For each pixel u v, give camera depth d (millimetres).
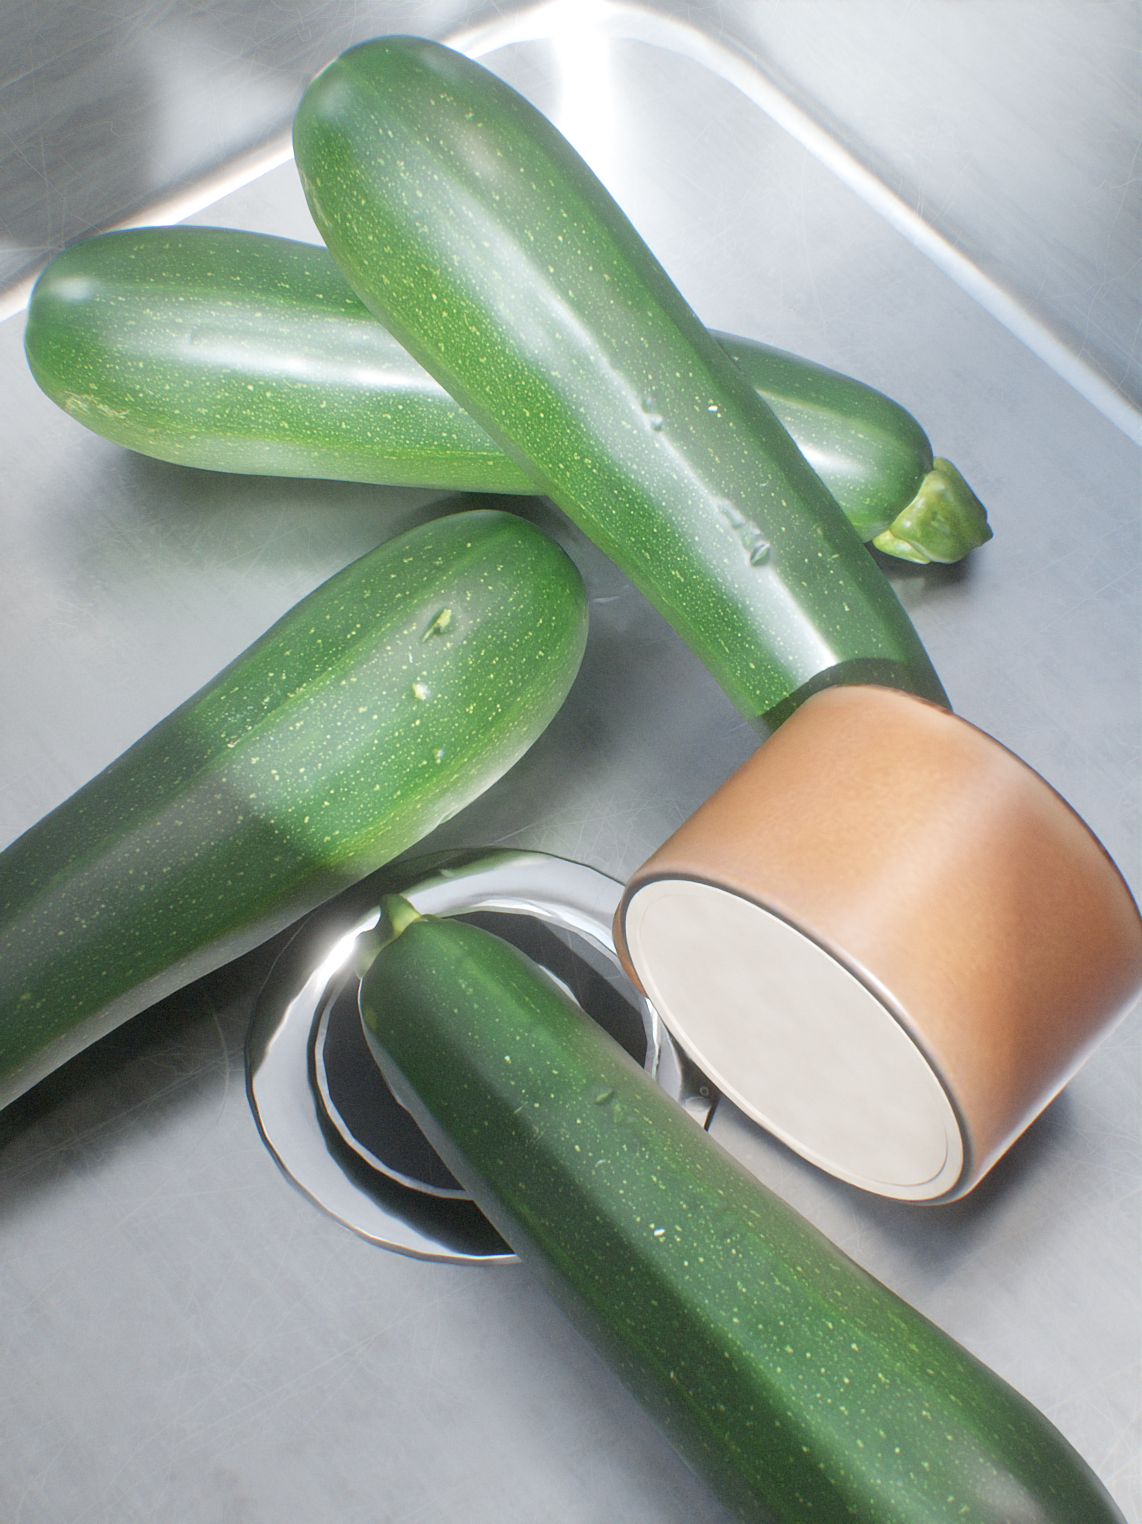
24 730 742
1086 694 742
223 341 737
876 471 737
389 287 700
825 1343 608
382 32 829
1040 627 751
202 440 748
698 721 740
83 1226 679
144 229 753
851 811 630
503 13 846
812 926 617
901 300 801
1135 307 764
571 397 691
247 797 679
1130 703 740
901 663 693
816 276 805
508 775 733
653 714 741
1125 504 768
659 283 702
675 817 727
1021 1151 684
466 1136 649
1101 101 738
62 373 747
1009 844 629
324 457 749
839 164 822
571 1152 636
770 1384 606
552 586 709
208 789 678
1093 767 732
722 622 692
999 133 773
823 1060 648
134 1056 699
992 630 751
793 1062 657
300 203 820
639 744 737
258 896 682
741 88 836
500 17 846
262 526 769
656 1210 627
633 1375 628
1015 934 626
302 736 684
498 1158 644
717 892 629
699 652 702
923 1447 594
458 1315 668
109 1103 694
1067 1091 691
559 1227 634
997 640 749
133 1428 657
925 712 642
